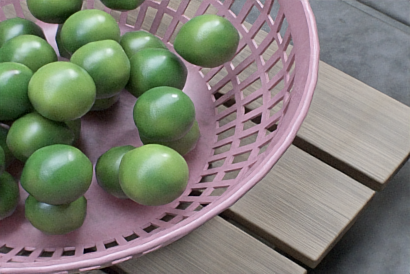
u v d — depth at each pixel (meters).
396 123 0.641
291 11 0.575
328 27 0.770
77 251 0.570
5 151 0.596
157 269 0.579
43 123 0.561
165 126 0.560
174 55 0.611
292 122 0.512
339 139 0.634
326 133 0.637
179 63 0.608
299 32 0.563
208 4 0.656
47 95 0.540
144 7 0.683
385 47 0.757
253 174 0.493
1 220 0.599
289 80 0.570
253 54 0.626
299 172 0.619
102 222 0.597
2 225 0.597
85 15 0.607
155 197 0.541
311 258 0.582
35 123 0.561
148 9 0.709
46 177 0.523
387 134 0.636
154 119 0.559
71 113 0.549
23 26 0.648
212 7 0.708
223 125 0.628
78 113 0.552
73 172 0.527
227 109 0.632
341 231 0.593
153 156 0.540
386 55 0.752
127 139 0.635
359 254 0.646
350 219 0.597
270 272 0.576
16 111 0.567
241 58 0.678
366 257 0.645
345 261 0.643
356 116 0.645
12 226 0.597
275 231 0.593
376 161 0.623
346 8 0.783
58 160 0.526
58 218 0.555
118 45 0.590
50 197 0.529
